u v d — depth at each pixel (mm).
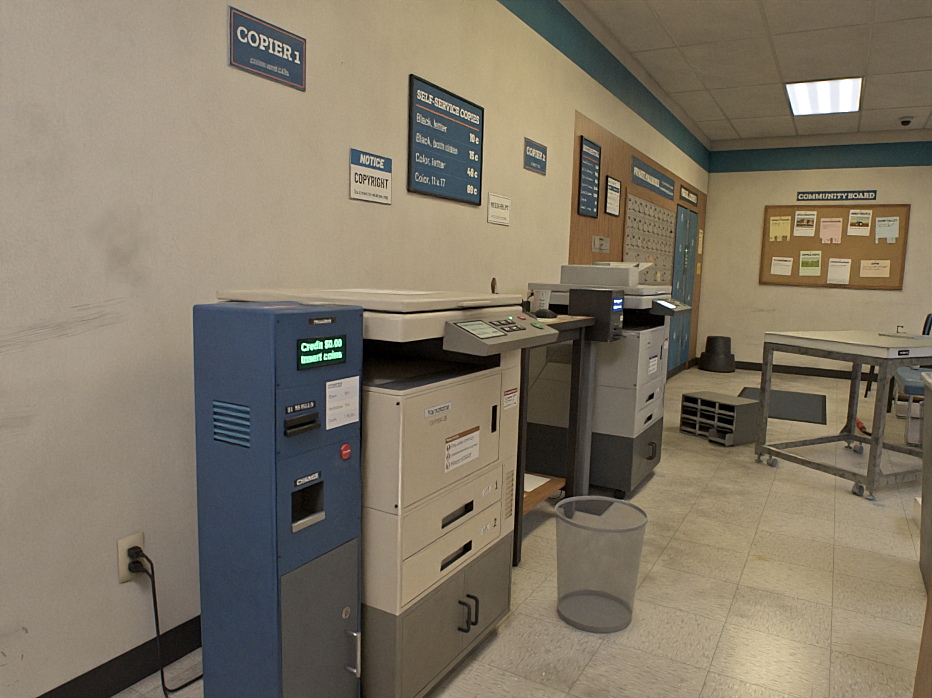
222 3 1739
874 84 5330
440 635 1630
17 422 1385
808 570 2468
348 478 1371
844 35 4290
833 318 7360
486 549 1815
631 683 1756
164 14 1595
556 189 3840
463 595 1720
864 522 2974
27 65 1337
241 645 1273
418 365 1748
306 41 2018
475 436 1699
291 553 1240
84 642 1555
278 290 1696
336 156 2185
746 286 7796
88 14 1435
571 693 1708
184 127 1676
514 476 1936
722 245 7890
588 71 4128
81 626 1546
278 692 1241
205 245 1766
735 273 7845
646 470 3381
